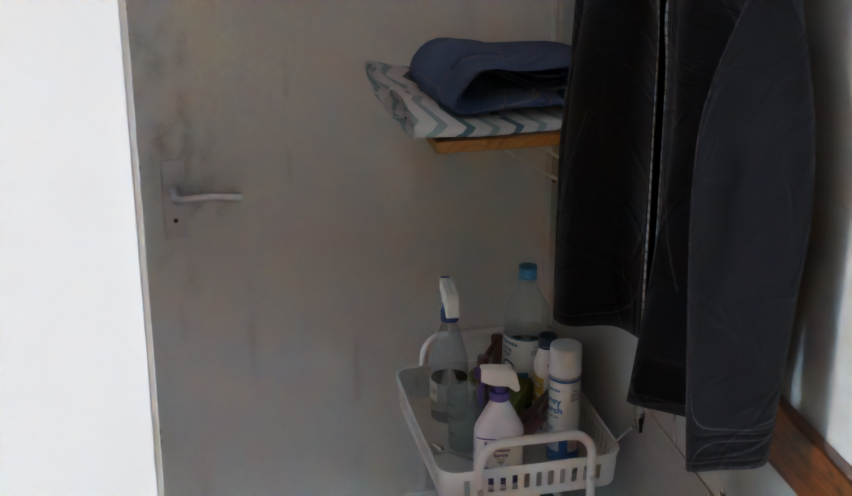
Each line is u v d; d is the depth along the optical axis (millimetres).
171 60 2506
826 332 1722
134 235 1237
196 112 2551
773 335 1641
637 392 1807
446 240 2770
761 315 1633
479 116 2211
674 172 1695
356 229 2712
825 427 1745
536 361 2509
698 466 1682
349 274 2742
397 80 2374
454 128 2139
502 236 2798
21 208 1204
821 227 1711
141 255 1252
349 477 2905
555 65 2231
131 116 1205
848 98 1624
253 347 2745
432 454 2361
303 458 2862
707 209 1574
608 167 1958
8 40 1152
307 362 2787
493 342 2553
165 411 2746
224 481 2834
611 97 1926
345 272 2739
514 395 2513
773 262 1612
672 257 1732
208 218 2628
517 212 2788
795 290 1630
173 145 2562
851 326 1661
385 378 2845
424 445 2434
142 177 2568
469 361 2678
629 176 1952
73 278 1237
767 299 1627
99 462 1306
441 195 2733
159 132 2547
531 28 2658
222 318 2707
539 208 2797
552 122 2195
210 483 2827
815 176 1715
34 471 1293
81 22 1161
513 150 2738
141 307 1263
